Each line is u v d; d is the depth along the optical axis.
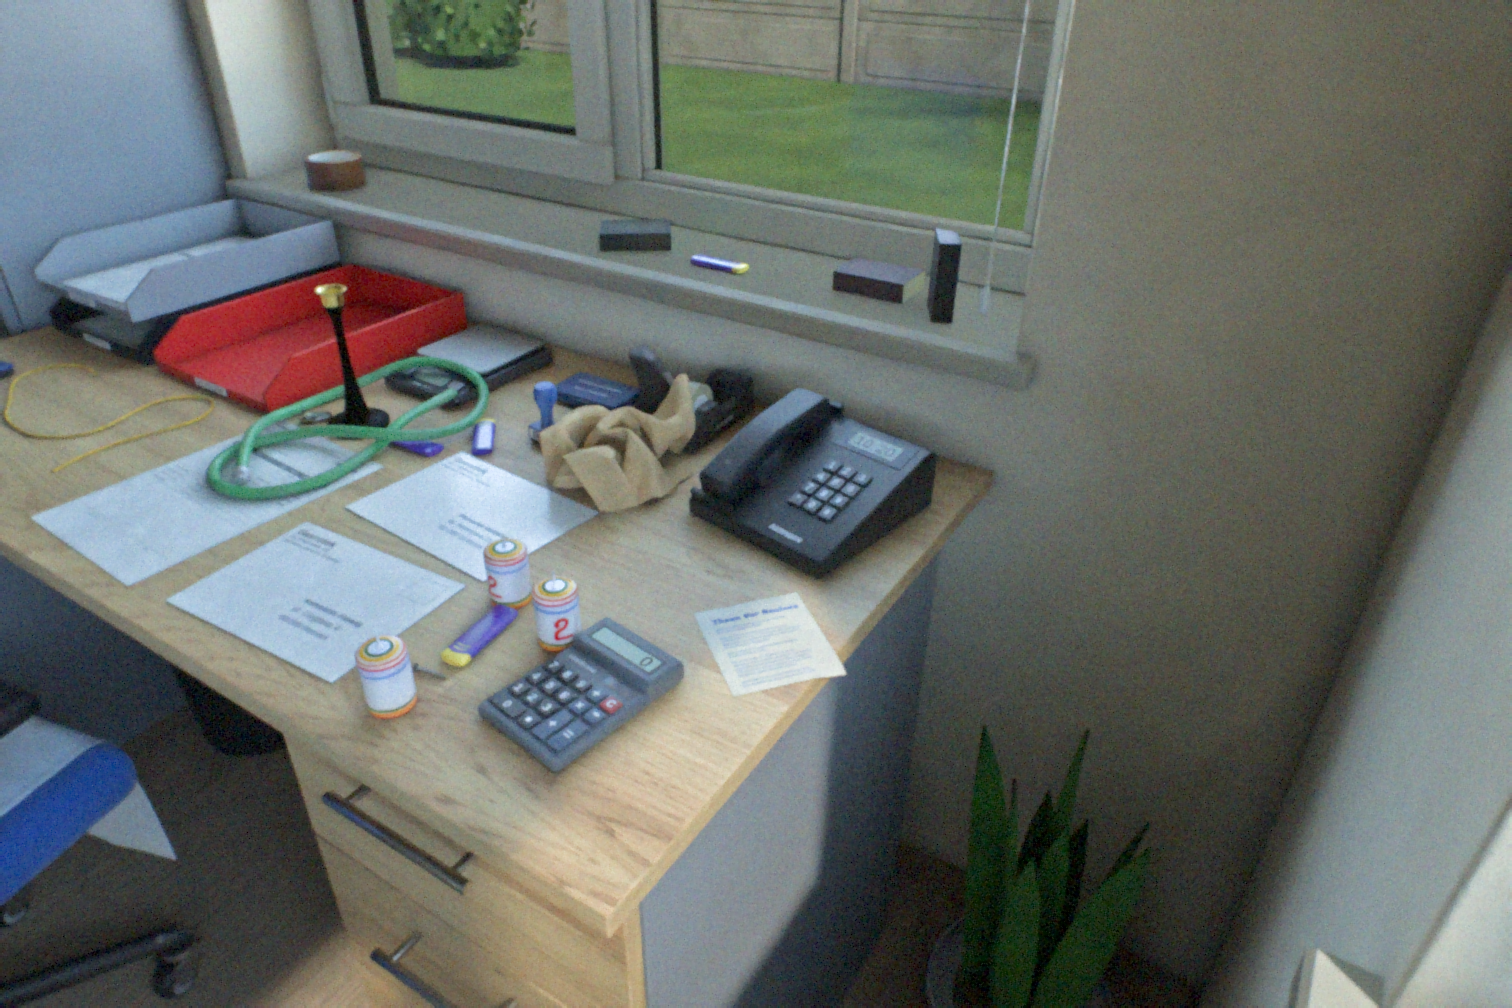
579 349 1.466
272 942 1.456
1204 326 0.973
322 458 1.176
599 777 0.752
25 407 1.286
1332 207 0.871
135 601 0.934
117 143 1.585
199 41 1.639
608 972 0.775
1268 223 0.904
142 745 1.791
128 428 1.239
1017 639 1.261
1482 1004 0.411
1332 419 0.946
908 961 1.441
